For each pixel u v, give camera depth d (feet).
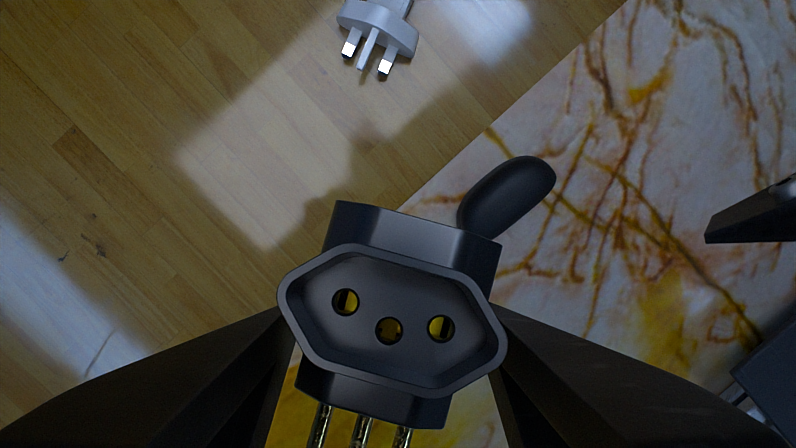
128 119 1.127
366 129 1.155
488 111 1.164
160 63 1.117
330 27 1.127
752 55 1.190
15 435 0.235
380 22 0.987
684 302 1.246
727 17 1.177
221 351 0.343
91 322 1.170
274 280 1.181
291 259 1.178
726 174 1.217
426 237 0.422
